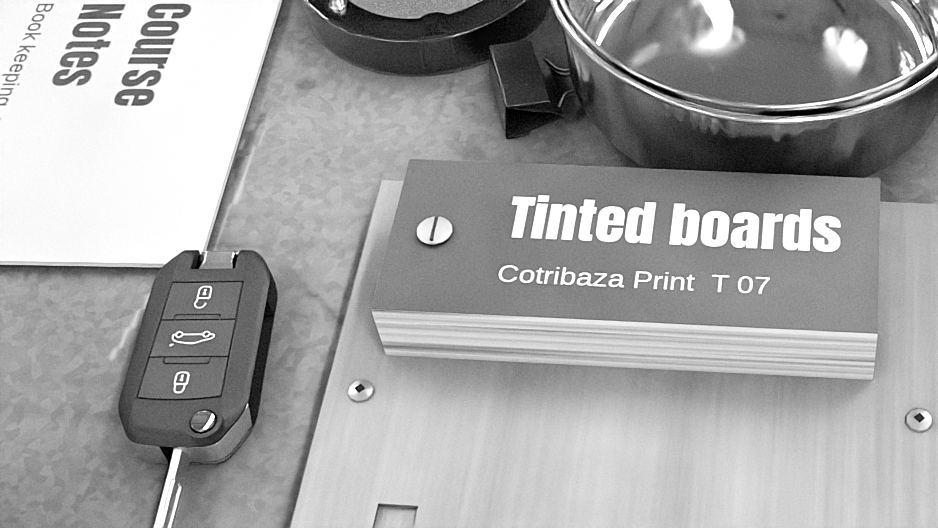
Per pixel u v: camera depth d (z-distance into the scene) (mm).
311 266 523
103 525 465
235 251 509
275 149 555
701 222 484
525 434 468
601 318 463
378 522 453
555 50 582
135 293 517
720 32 580
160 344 486
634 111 506
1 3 600
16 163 548
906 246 508
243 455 479
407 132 558
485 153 552
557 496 455
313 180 546
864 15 588
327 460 463
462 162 501
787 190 491
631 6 587
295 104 568
